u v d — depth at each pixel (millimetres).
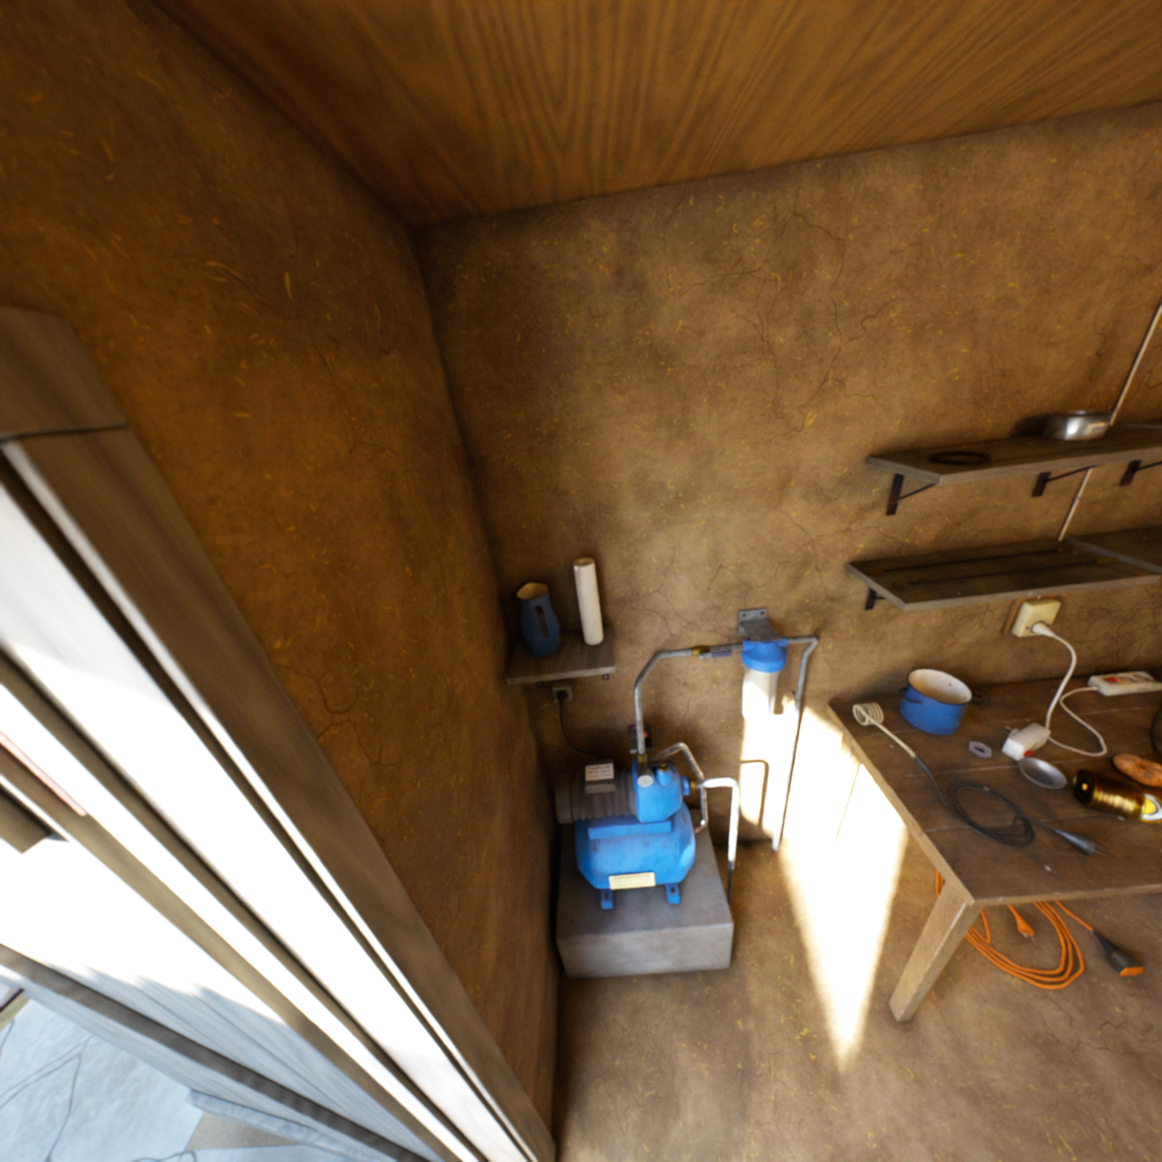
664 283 847
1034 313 879
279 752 356
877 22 456
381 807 514
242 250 390
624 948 1307
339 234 554
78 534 237
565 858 1491
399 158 574
